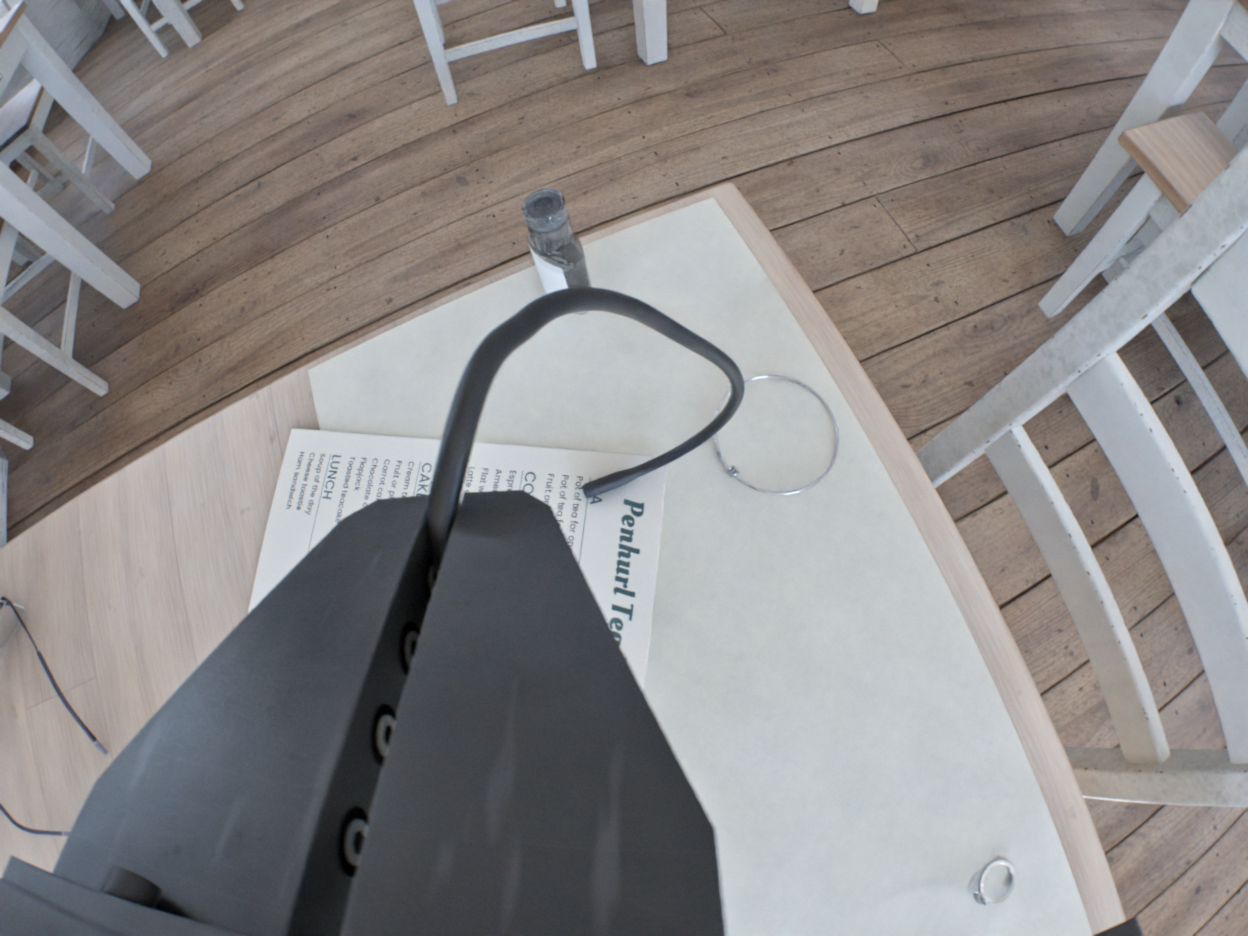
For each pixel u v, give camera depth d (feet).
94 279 4.066
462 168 4.510
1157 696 2.736
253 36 5.876
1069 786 0.720
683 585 0.891
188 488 1.037
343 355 1.086
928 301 3.722
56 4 5.996
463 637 0.239
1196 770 0.953
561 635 0.237
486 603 0.255
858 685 0.815
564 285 0.972
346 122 4.923
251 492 1.018
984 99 4.326
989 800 0.733
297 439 1.030
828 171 4.150
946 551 0.865
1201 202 0.709
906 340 3.655
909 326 3.677
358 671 0.225
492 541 0.290
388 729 0.233
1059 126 4.178
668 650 0.862
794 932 0.706
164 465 1.061
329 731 0.201
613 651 0.229
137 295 4.494
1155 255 0.841
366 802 0.205
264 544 0.971
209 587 0.966
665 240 1.094
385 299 4.149
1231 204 0.653
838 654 0.833
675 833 0.165
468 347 1.060
